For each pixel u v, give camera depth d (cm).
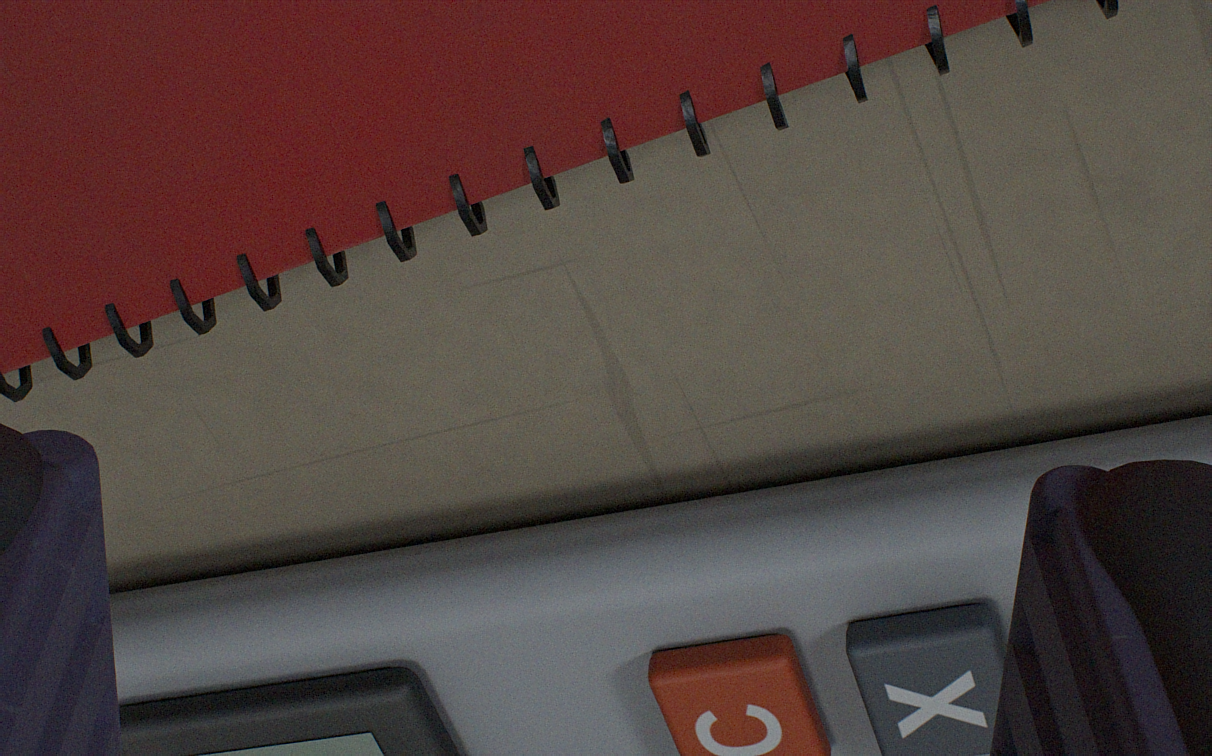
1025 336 25.7
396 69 22.6
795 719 26.9
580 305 25.9
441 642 27.3
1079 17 23.0
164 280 24.6
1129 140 23.9
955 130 24.0
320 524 28.4
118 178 23.8
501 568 27.0
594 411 26.9
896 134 24.1
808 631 26.7
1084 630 9.2
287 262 24.3
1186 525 9.4
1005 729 10.4
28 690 8.7
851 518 26.0
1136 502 9.5
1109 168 24.1
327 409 27.2
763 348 26.1
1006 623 26.3
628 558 26.6
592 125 22.9
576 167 24.7
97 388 27.3
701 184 24.7
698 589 26.4
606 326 26.1
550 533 27.2
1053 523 9.8
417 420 27.2
